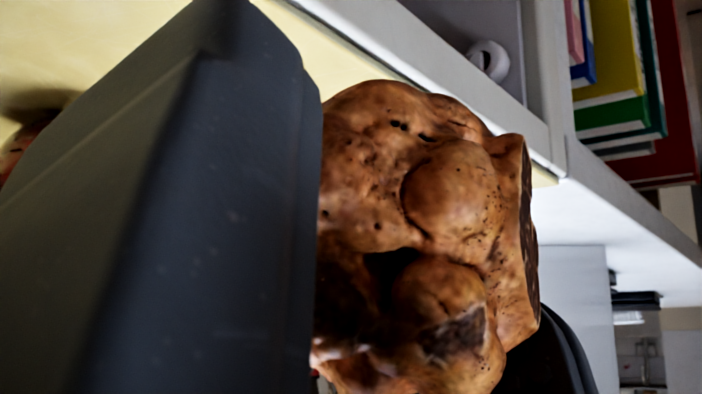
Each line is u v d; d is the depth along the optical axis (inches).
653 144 30.77
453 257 2.31
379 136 2.31
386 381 2.37
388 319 2.27
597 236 22.48
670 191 132.90
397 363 2.25
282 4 6.69
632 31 23.52
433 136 2.42
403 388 2.44
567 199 16.53
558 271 24.28
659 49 36.85
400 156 2.34
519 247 2.44
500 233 2.38
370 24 7.87
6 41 7.34
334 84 8.58
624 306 48.46
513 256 2.46
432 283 2.20
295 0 6.84
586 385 2.99
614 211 18.13
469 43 15.02
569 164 14.68
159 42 2.21
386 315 2.29
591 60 22.29
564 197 16.30
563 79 16.69
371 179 2.23
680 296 54.40
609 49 23.86
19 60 7.84
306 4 6.93
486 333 2.31
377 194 2.24
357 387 2.39
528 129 12.47
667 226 25.38
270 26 2.01
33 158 2.44
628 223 19.96
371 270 2.40
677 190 132.14
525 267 2.60
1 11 6.66
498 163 2.56
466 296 2.20
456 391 2.34
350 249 2.30
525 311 2.70
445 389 2.34
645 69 28.67
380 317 2.29
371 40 7.87
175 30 2.16
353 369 2.39
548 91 14.01
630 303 48.14
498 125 11.14
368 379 2.37
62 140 2.30
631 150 30.80
